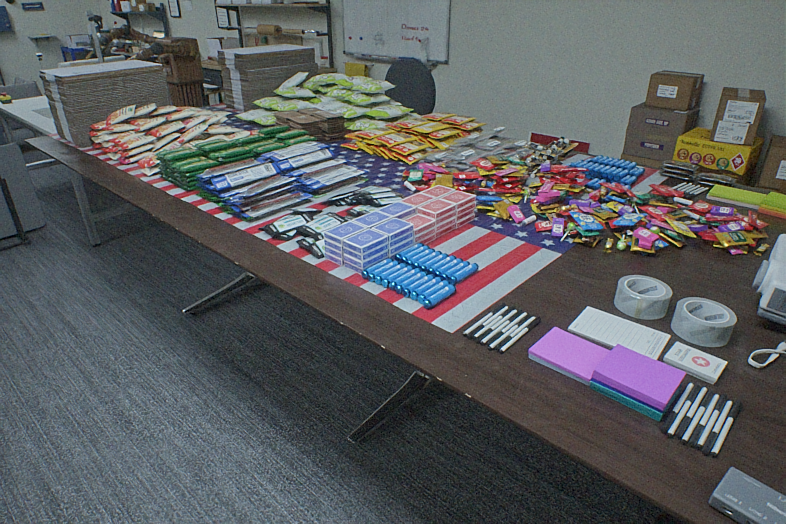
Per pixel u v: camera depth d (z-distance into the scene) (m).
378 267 1.258
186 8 6.369
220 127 2.167
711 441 0.772
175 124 2.184
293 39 5.190
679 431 0.791
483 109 3.994
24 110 3.882
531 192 1.751
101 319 2.737
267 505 1.740
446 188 1.572
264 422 2.077
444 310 1.120
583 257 1.332
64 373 2.349
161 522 1.683
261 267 1.302
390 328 1.064
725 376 0.920
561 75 3.482
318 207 1.650
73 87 2.224
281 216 1.589
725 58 2.814
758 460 0.754
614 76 3.251
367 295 1.179
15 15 7.369
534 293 1.179
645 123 2.878
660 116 2.812
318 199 1.713
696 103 2.885
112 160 2.141
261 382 2.289
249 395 2.216
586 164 1.896
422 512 1.712
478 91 3.968
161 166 1.910
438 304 1.142
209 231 1.498
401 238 1.322
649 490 0.713
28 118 3.624
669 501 0.697
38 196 4.412
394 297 1.169
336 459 1.910
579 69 3.386
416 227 1.366
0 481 1.822
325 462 1.898
